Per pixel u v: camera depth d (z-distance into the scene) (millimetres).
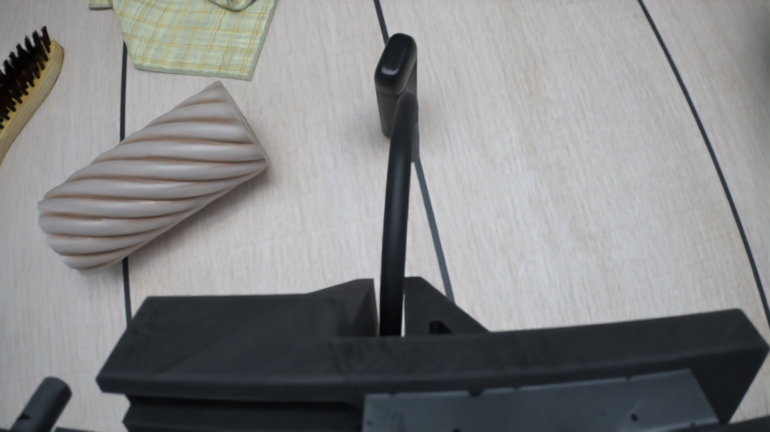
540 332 56
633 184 327
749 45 359
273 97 362
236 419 59
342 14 382
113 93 373
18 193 351
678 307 299
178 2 396
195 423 59
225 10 390
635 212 321
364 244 324
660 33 364
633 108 345
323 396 53
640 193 325
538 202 327
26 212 345
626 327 55
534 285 310
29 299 323
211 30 384
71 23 402
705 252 309
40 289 325
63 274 328
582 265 312
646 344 52
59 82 382
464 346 55
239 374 54
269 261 324
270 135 352
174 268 326
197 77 372
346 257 322
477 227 324
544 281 310
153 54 377
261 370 54
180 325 61
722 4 372
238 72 369
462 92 355
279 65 370
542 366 52
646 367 51
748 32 363
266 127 354
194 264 326
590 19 370
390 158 106
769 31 363
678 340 52
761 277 301
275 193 338
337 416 59
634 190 326
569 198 326
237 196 339
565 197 327
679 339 52
